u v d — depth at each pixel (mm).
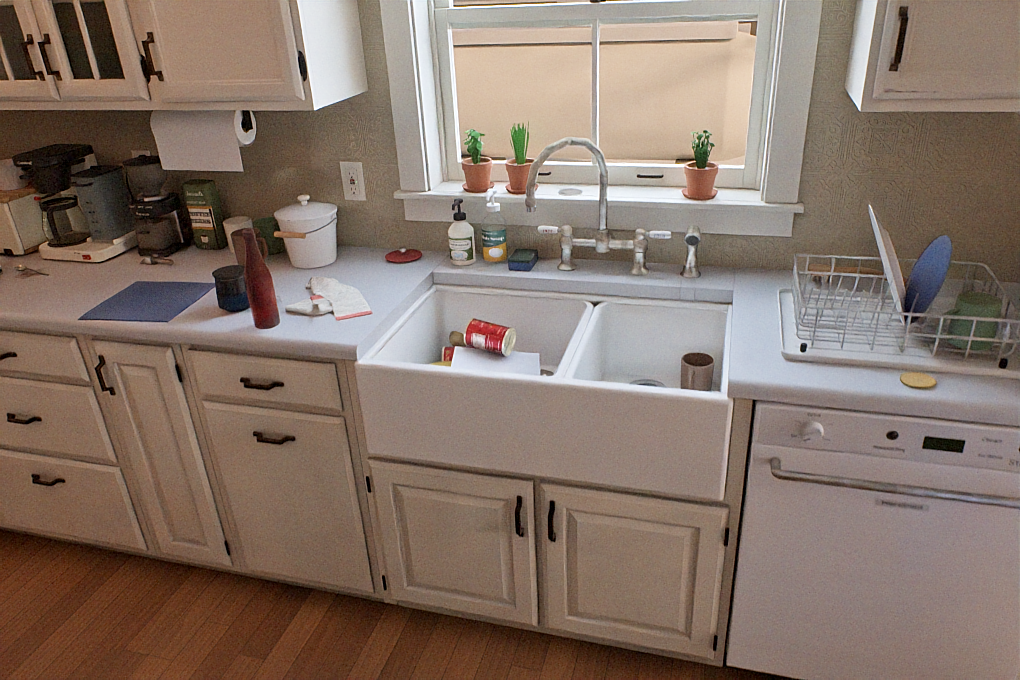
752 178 2044
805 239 1964
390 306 1918
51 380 2102
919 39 1430
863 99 1513
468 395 1684
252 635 2161
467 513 1869
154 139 2377
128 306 1992
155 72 1874
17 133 2514
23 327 1993
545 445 1687
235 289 1896
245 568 2237
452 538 1921
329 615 2214
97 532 2337
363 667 2043
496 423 1697
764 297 1860
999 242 1841
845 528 1586
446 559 1961
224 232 2383
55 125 2457
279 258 2282
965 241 1861
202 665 2074
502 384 1645
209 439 2032
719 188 2075
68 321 1943
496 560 1913
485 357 1899
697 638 1843
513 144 2082
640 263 2022
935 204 1842
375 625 2172
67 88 1994
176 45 1859
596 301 2017
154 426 2051
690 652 1870
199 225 2352
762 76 1925
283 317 1888
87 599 2318
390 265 2184
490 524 1864
